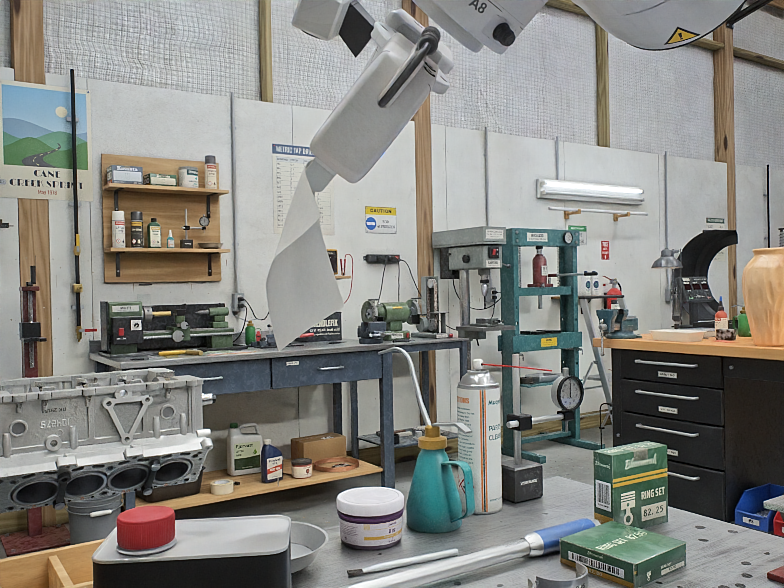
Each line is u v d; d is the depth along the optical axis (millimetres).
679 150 7028
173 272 4193
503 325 4838
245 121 4458
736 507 3108
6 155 3742
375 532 948
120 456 1660
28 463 1567
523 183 5728
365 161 408
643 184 6531
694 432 3216
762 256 2973
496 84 5740
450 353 5328
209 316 4137
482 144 5497
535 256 5356
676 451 3292
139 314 3777
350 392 4786
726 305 7232
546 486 1237
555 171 5922
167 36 4321
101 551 417
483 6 422
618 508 989
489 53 5700
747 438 3209
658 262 3579
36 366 3674
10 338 3753
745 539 965
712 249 6748
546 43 6030
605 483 995
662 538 890
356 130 402
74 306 3899
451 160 5334
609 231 6281
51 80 3860
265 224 4529
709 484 3162
